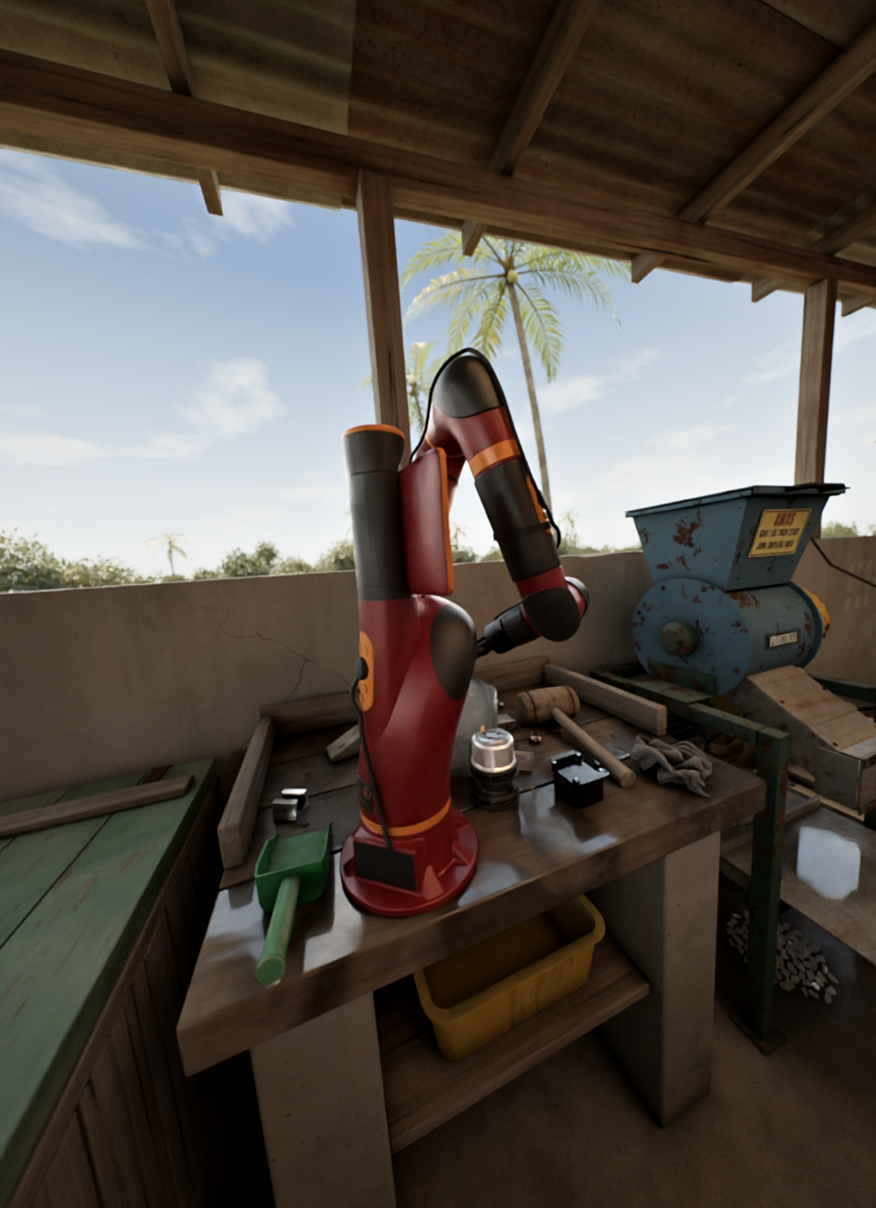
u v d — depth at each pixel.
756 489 0.816
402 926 0.432
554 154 1.199
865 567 2.037
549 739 0.852
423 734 0.455
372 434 0.428
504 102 1.044
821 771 0.820
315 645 1.041
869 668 2.169
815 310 1.762
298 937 0.427
